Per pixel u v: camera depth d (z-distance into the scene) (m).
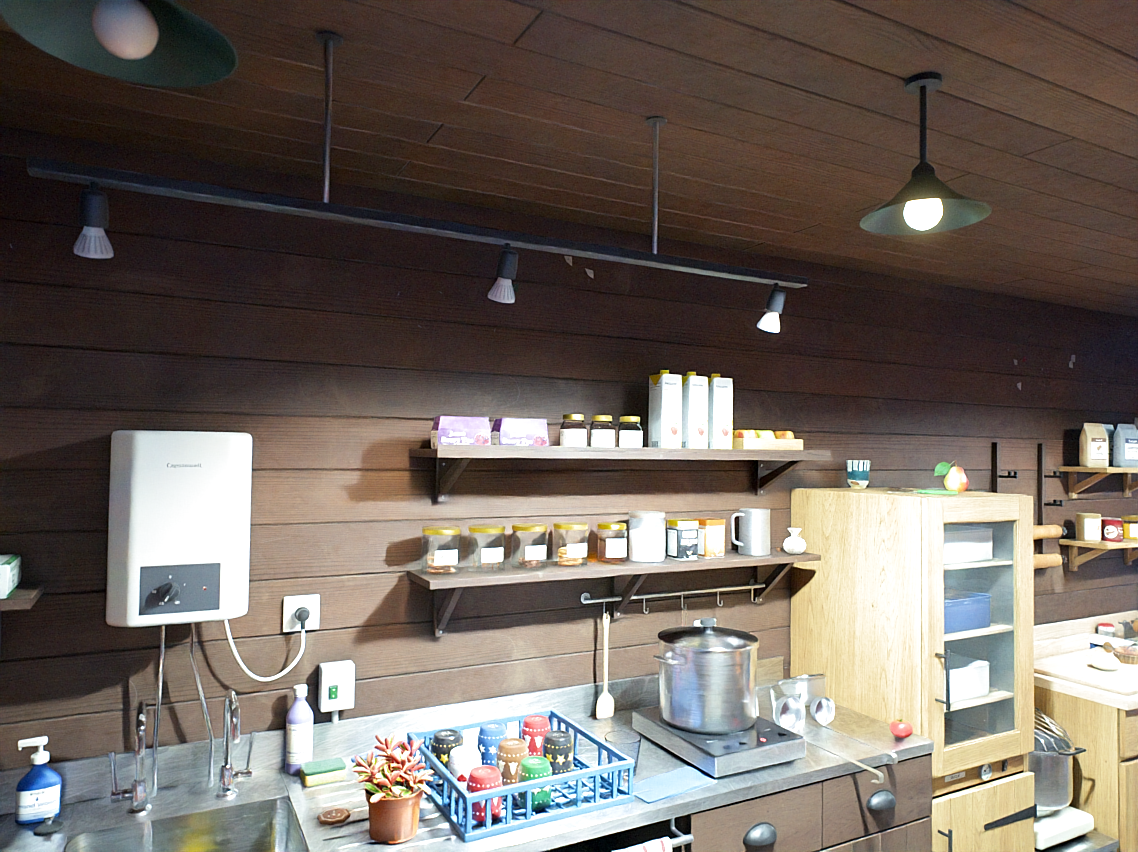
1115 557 3.642
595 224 2.341
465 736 2.119
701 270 1.630
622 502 2.384
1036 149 1.727
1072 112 1.539
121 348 1.770
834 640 2.513
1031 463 3.351
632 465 2.404
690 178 1.938
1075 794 2.722
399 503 2.061
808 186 1.984
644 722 2.117
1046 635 3.343
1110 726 2.628
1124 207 2.118
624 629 2.378
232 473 1.667
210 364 1.855
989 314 3.238
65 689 1.707
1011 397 3.295
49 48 0.851
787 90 1.462
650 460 2.435
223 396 1.867
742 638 2.065
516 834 1.584
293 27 1.268
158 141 1.746
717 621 2.545
